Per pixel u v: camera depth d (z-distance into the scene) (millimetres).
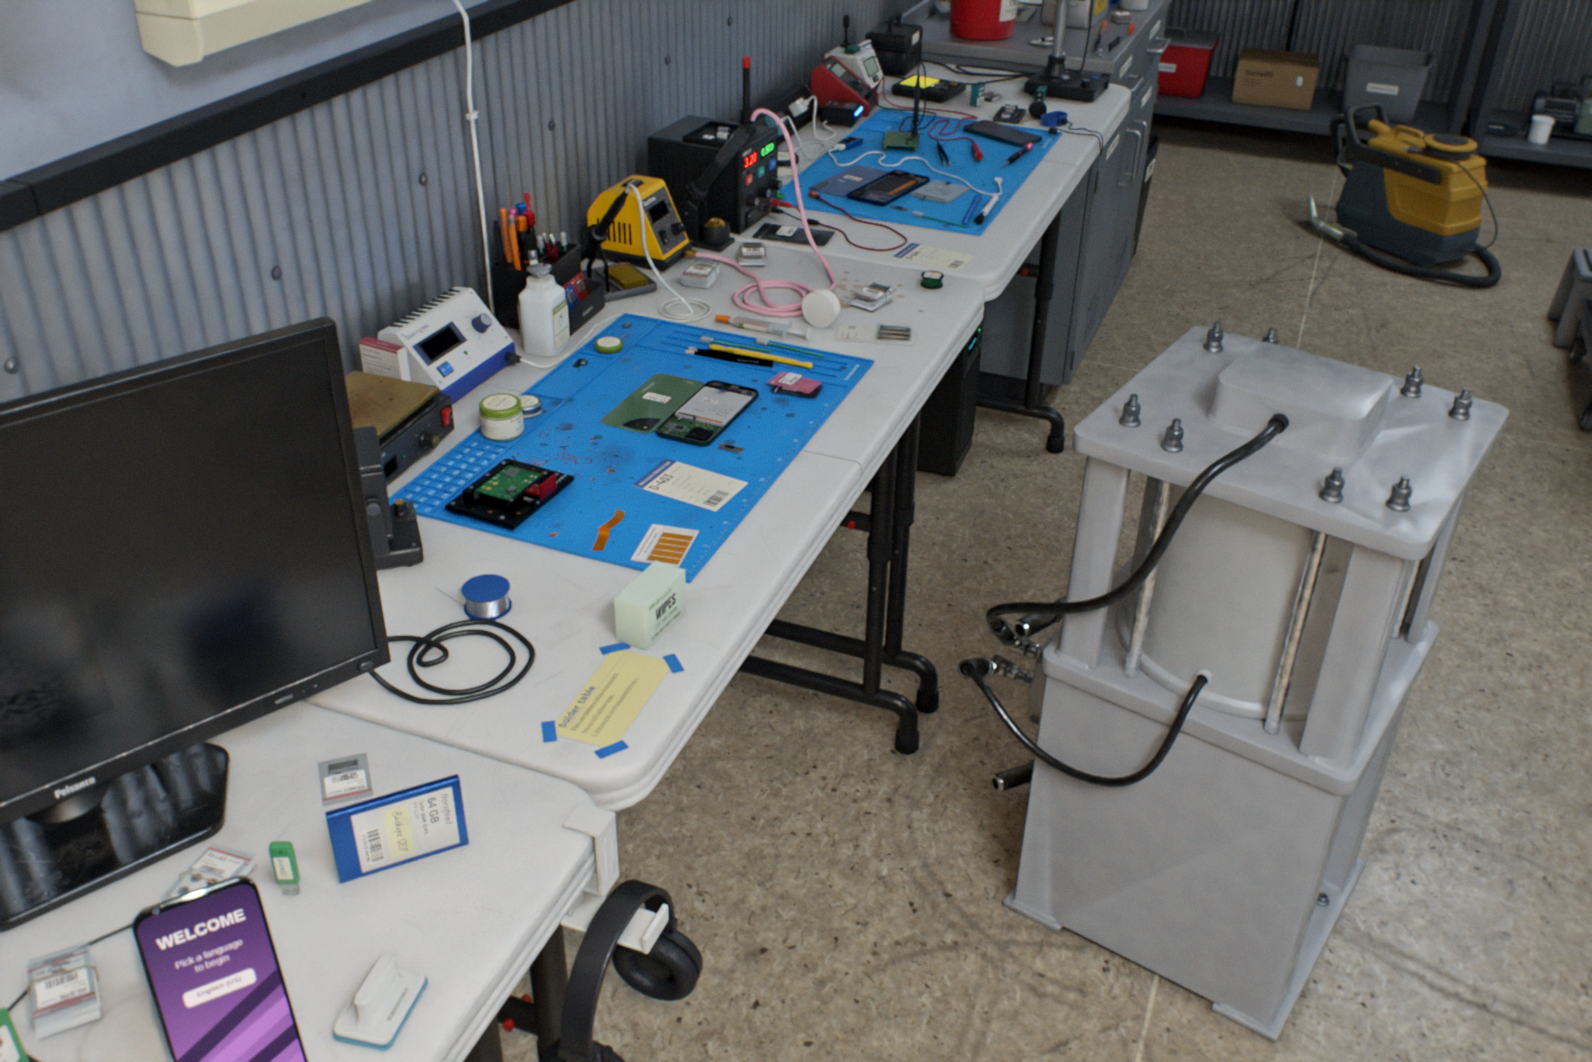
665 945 1291
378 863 1093
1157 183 5257
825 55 2908
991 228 2318
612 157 2248
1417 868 2339
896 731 2551
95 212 1322
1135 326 4159
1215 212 5004
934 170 2545
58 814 1120
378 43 1672
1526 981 2145
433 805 1089
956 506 3280
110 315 1367
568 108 2089
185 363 992
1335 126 4838
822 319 1963
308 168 1591
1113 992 2112
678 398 1775
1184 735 1911
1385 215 4645
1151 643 1950
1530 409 3761
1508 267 4621
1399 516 1649
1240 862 1948
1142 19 3542
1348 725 1772
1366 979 2142
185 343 1474
